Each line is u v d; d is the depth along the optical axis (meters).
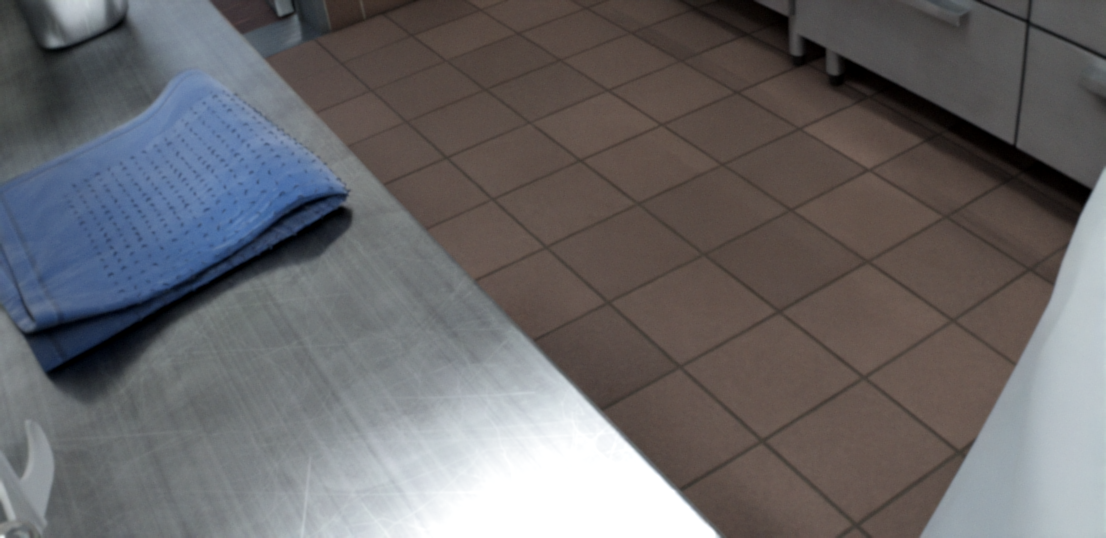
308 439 0.375
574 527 0.332
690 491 1.483
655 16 2.659
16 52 0.705
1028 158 2.008
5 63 0.693
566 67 2.498
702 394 1.628
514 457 0.358
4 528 0.242
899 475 1.453
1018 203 1.900
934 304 1.718
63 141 0.582
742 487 1.477
